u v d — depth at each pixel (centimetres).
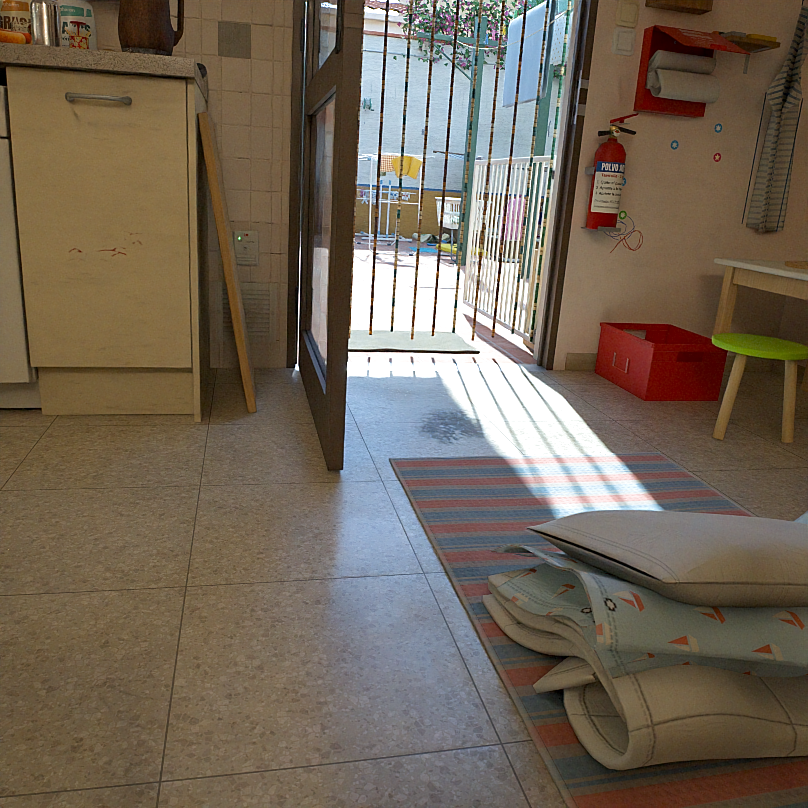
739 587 76.5
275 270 237.9
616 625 74.4
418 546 131.4
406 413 208.0
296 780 77.8
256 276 237.2
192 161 169.2
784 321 285.3
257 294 238.0
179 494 145.9
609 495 158.6
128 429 180.4
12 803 72.0
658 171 256.1
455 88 879.6
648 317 273.4
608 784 79.0
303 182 224.3
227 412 198.4
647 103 241.4
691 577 74.5
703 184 261.4
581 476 168.0
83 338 176.2
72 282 171.7
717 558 77.4
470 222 371.5
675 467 177.2
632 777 80.2
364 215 903.6
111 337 177.6
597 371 269.2
